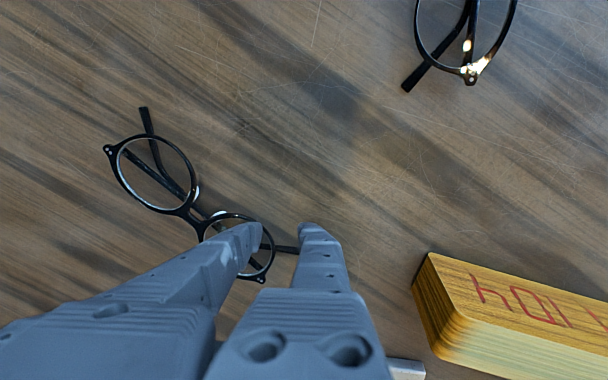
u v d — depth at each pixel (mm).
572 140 169
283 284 227
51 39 178
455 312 151
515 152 175
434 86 166
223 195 204
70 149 203
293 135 184
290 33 164
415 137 177
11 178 217
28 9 173
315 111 178
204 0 162
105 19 171
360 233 205
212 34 168
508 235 194
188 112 186
